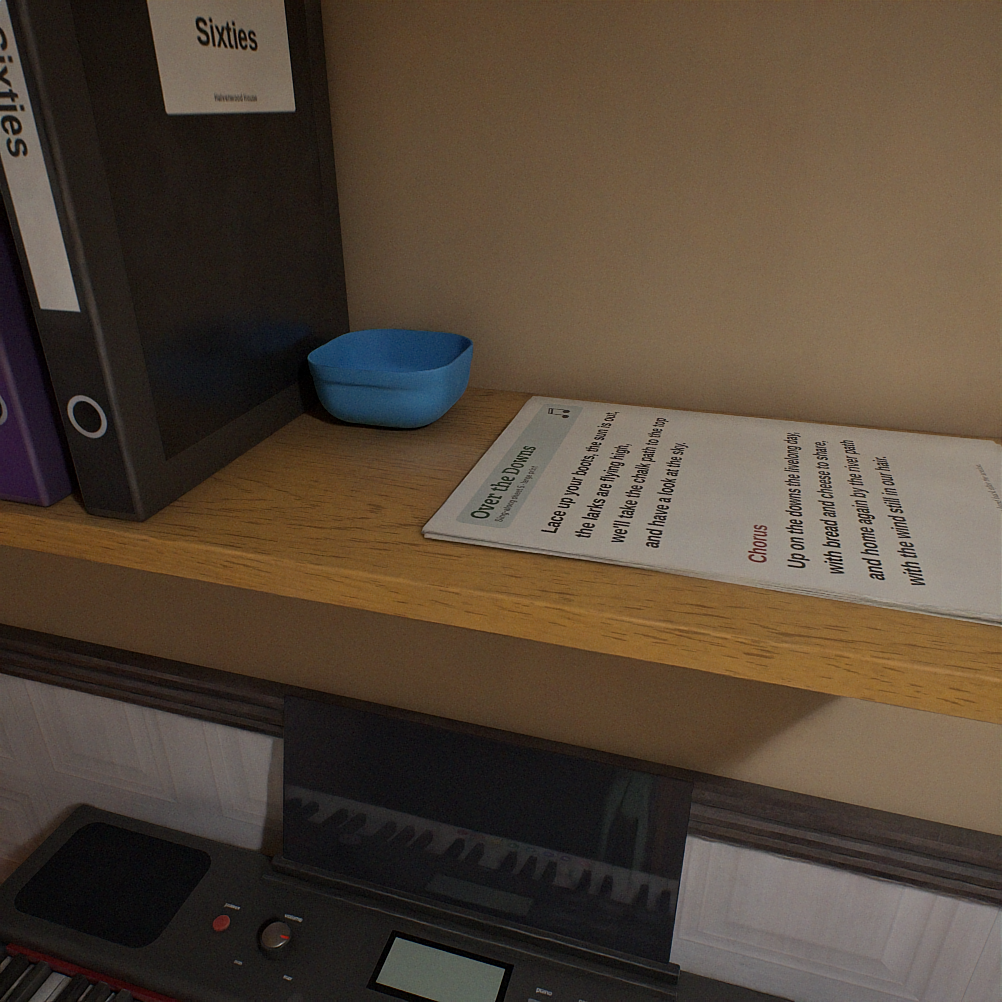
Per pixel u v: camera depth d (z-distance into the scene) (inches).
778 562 14.41
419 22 19.99
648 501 16.61
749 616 13.16
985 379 19.74
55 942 30.26
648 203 20.25
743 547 14.89
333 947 29.99
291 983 28.77
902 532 15.40
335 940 30.24
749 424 20.57
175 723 35.12
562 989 28.56
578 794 28.36
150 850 33.84
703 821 27.44
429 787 30.08
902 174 18.39
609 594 13.76
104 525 16.04
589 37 19.04
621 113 19.55
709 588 13.92
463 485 17.32
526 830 29.26
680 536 15.27
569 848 28.90
